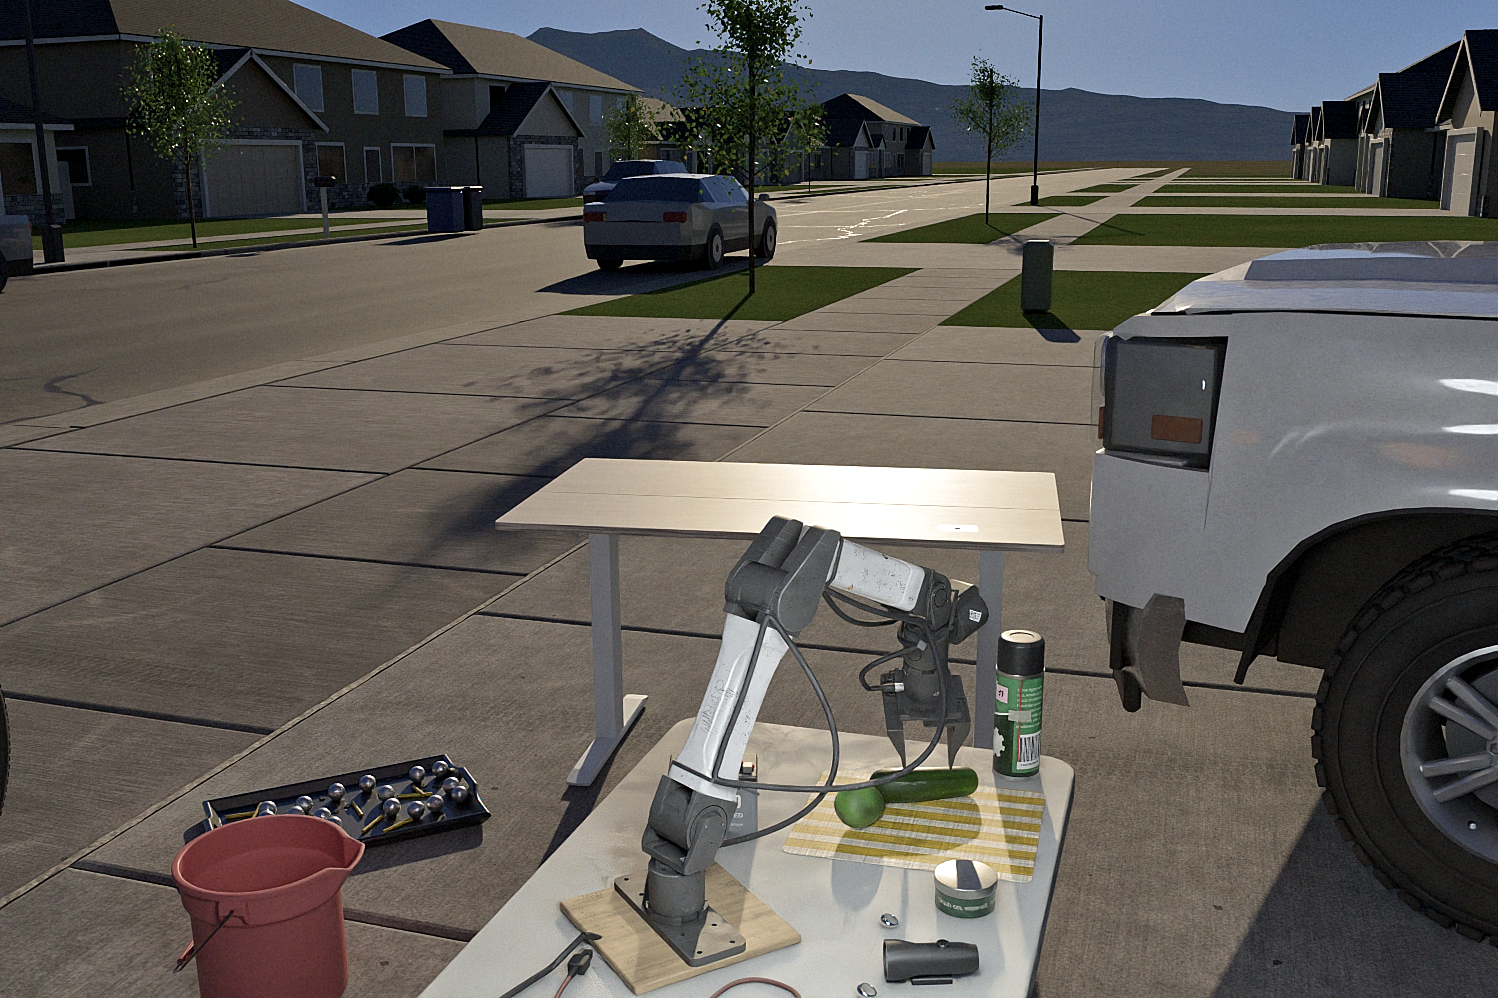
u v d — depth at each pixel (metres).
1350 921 2.931
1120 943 2.861
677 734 2.081
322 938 2.614
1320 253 3.479
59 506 6.645
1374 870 2.921
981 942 1.519
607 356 11.641
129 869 3.195
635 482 3.784
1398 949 2.823
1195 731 3.921
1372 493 2.723
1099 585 3.184
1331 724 2.894
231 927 2.522
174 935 2.916
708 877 1.642
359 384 10.277
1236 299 2.995
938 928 1.547
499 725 4.008
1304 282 3.183
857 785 1.494
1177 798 3.511
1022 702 1.885
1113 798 3.515
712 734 1.522
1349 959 2.790
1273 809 3.444
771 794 1.881
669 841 1.561
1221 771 3.663
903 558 5.659
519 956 1.499
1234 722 3.981
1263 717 4.014
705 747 1.523
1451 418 2.662
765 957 1.494
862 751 2.016
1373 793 2.872
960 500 3.554
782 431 8.342
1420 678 2.790
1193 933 2.894
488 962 1.488
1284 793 3.530
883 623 1.742
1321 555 3.215
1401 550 3.117
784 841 1.750
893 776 1.504
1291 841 3.281
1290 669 4.389
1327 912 2.967
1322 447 2.790
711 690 1.542
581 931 1.540
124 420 8.905
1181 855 3.222
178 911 3.010
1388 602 2.789
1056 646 4.620
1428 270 3.129
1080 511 6.390
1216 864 3.178
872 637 4.724
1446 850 2.827
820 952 1.503
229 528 6.214
